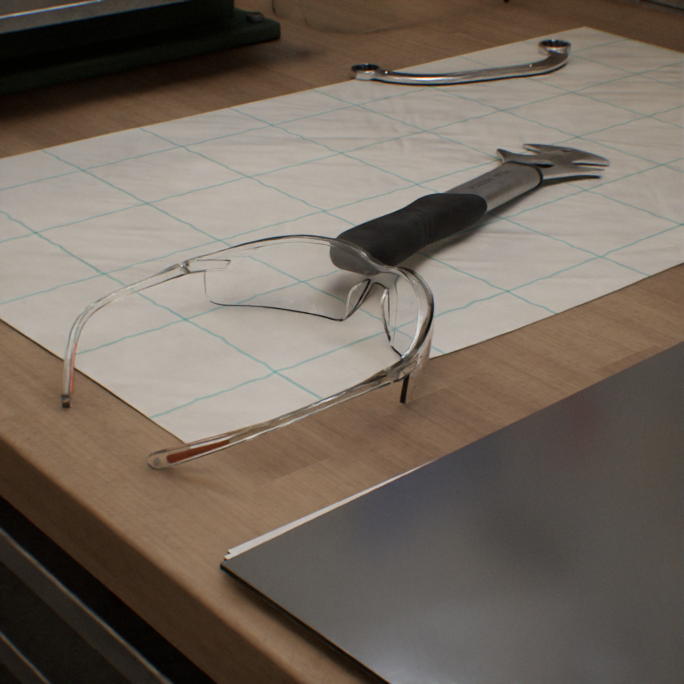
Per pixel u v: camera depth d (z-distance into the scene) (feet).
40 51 3.288
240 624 1.555
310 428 1.920
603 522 1.683
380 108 3.109
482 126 3.009
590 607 1.541
